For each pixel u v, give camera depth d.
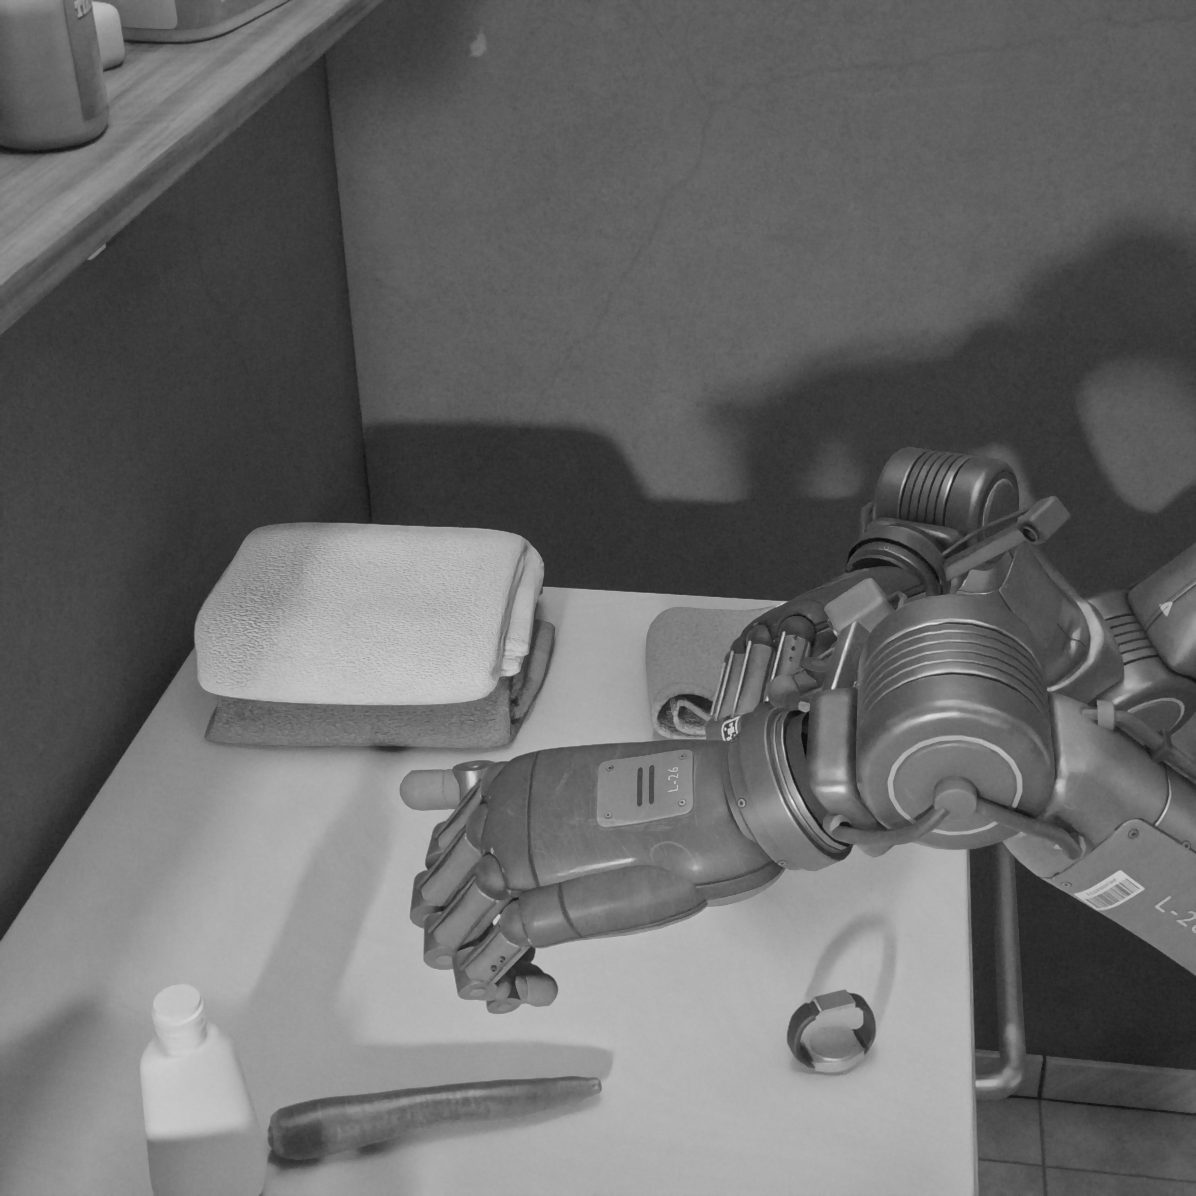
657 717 1.230
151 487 1.286
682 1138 0.926
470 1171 0.911
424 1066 0.974
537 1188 0.900
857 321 1.655
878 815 0.668
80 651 1.186
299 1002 1.019
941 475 1.129
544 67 1.581
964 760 0.643
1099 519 1.717
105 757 1.235
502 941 0.714
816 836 0.688
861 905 1.079
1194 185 1.543
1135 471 1.686
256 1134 0.881
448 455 1.795
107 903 1.097
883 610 0.767
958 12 1.502
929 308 1.637
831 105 1.558
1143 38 1.489
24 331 1.082
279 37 0.989
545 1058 0.977
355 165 1.655
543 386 1.739
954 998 1.009
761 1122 0.934
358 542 1.312
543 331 1.710
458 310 1.713
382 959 1.048
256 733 1.227
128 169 0.787
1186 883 0.681
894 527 1.102
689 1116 0.939
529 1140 0.927
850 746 0.685
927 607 0.685
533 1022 1.001
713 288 1.660
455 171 1.642
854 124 1.563
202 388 1.371
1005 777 0.645
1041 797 0.652
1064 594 1.297
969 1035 0.985
